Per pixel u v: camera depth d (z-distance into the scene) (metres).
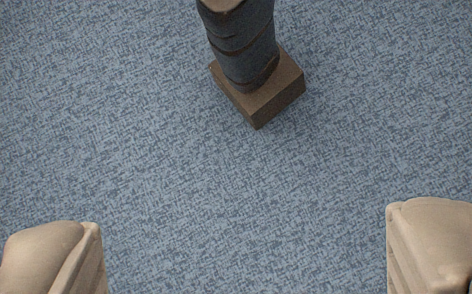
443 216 0.120
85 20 0.356
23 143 0.348
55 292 0.109
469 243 0.114
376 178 0.331
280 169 0.336
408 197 0.328
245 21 0.247
